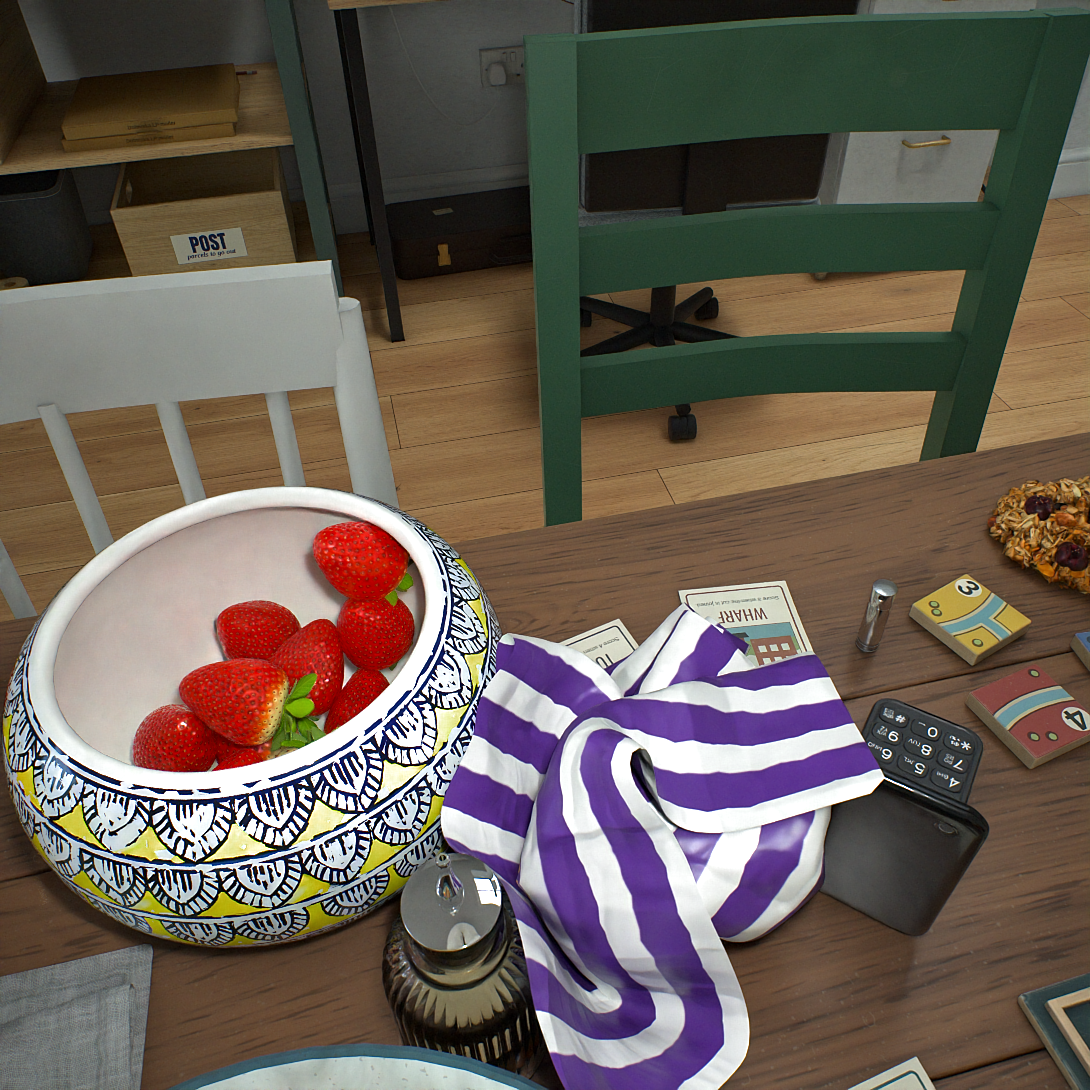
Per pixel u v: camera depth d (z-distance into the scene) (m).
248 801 0.297
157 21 2.200
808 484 0.600
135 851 0.298
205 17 2.217
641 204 1.539
